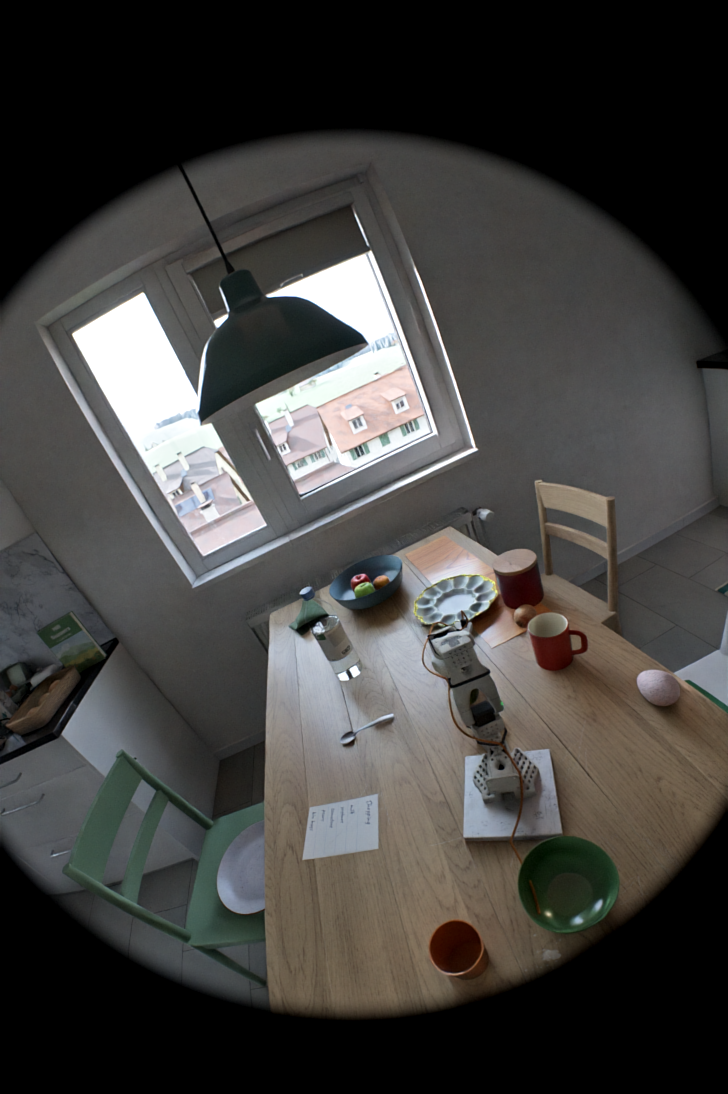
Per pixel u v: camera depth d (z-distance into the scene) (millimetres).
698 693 594
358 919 533
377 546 1775
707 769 487
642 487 1917
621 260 1465
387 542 1777
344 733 884
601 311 1546
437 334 1499
